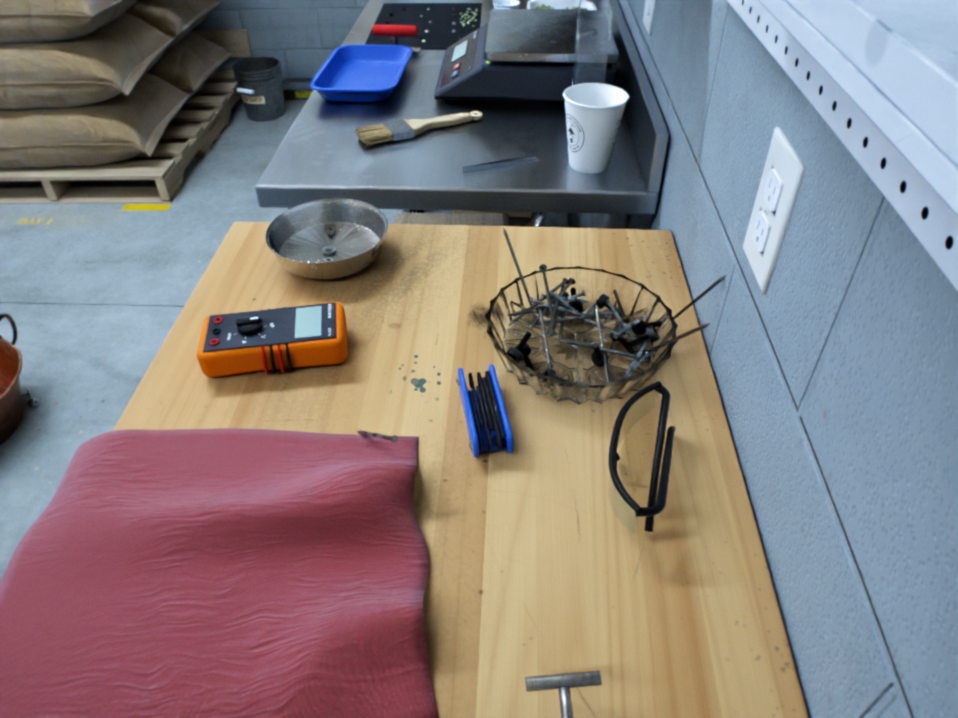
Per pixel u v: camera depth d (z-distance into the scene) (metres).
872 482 0.406
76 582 0.543
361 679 0.482
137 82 2.877
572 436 0.661
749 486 0.617
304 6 3.475
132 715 0.468
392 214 2.731
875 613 0.395
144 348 2.144
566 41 1.217
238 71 3.255
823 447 0.473
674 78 0.945
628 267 0.869
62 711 0.469
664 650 0.504
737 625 0.518
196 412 0.687
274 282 0.851
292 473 0.620
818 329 0.487
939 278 0.346
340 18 3.507
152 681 0.486
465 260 0.883
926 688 0.341
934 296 0.350
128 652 0.502
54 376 2.051
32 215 2.770
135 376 2.049
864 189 0.424
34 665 0.493
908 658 0.359
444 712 0.473
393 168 1.072
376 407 0.691
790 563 0.521
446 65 1.324
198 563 0.554
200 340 0.716
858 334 0.429
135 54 2.698
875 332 0.408
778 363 0.559
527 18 1.322
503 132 1.168
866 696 0.399
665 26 1.005
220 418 0.681
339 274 0.833
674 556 0.563
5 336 2.193
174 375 0.728
